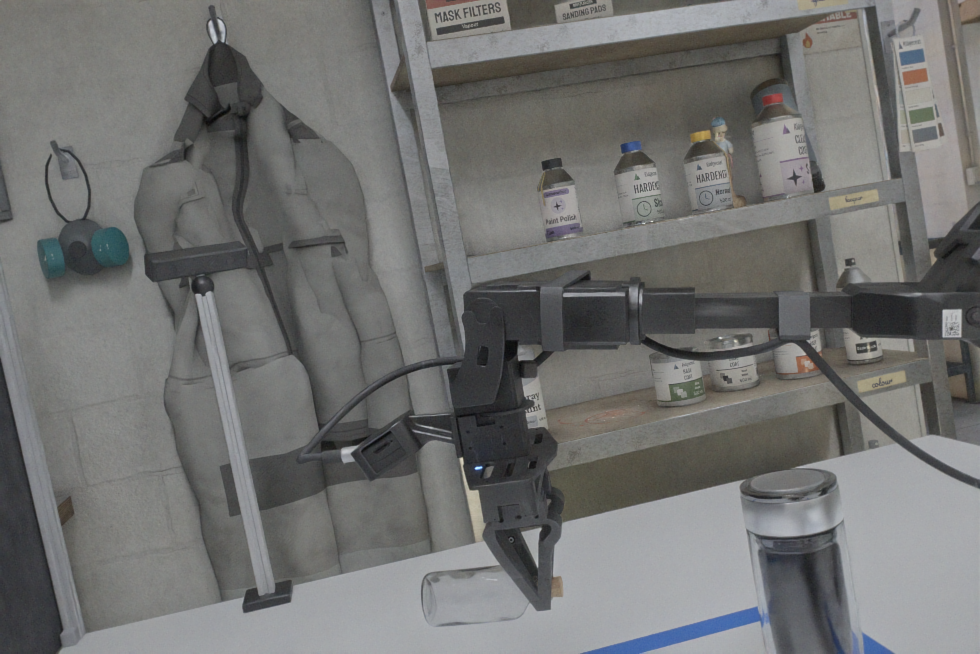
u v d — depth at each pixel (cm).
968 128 458.0
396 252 186.2
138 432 177.7
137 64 175.0
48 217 172.9
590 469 196.2
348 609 109.2
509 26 161.2
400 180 185.8
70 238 166.9
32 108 171.6
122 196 175.4
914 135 163.8
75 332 174.7
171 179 165.9
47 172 168.2
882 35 167.2
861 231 206.8
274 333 170.4
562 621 94.0
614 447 160.3
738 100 199.7
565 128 192.2
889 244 208.3
